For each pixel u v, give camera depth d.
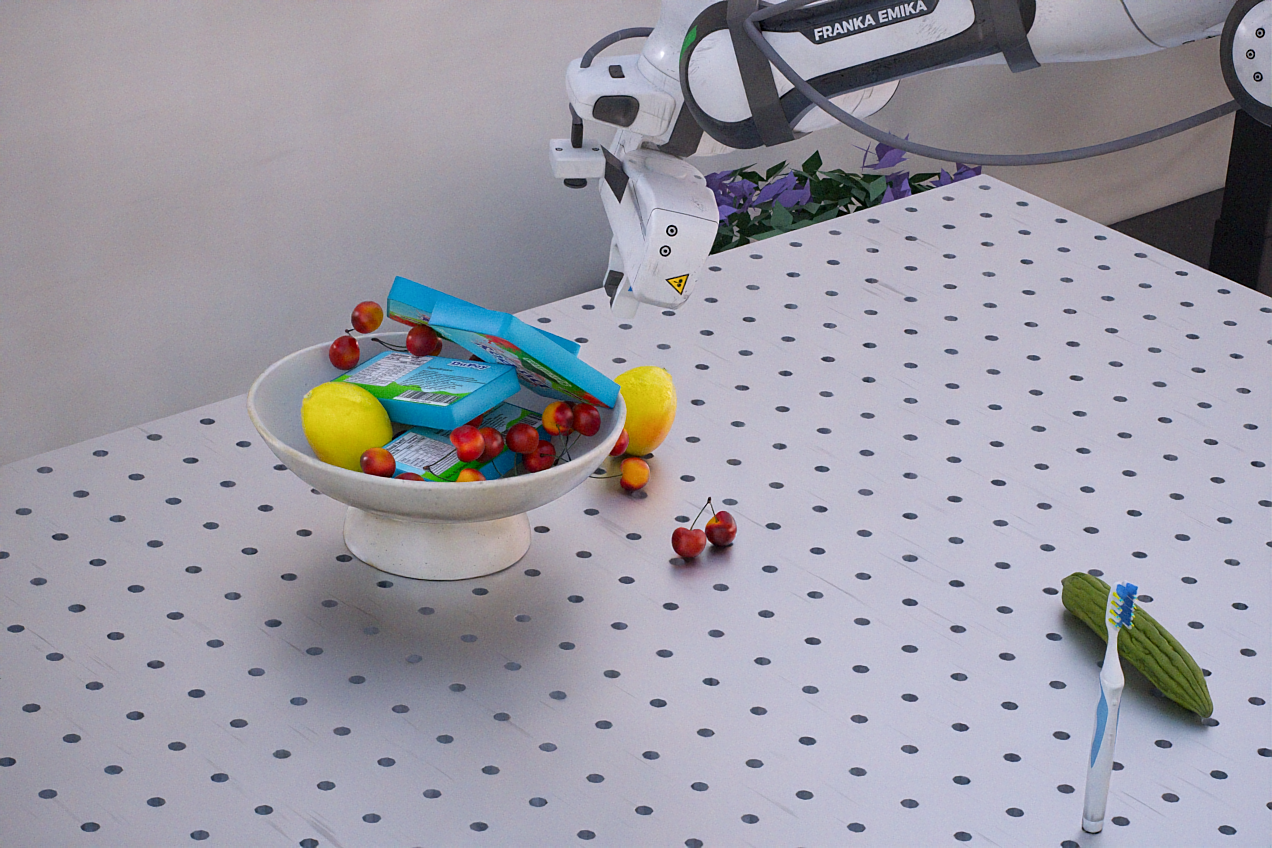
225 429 2.819
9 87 3.537
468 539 2.611
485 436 2.573
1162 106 4.882
